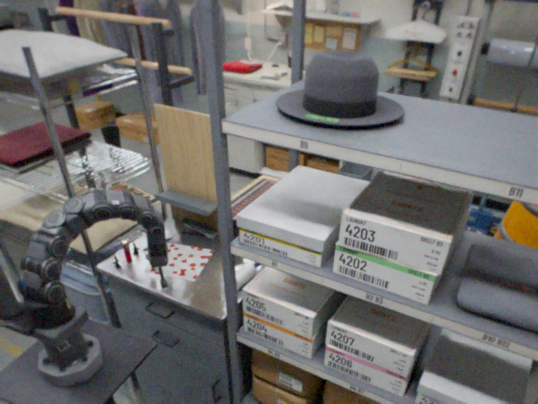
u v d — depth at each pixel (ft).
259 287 4.366
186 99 16.122
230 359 4.978
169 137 5.382
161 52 5.343
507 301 3.135
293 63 4.048
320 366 4.330
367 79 3.097
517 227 7.470
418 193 3.535
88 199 3.568
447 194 3.531
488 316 3.195
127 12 14.386
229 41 14.044
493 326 3.175
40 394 3.865
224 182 3.574
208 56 3.004
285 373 4.781
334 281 3.574
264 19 13.037
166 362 5.918
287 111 3.278
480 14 10.516
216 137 3.351
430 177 2.718
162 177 14.189
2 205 6.820
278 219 3.736
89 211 3.541
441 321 3.273
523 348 3.058
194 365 5.588
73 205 3.520
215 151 3.431
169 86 5.635
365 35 11.861
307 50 12.993
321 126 3.163
